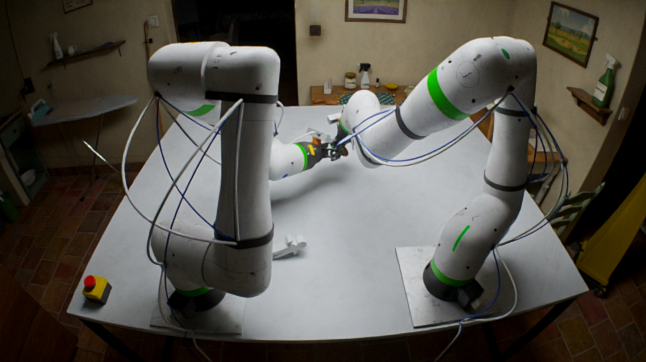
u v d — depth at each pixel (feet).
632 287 5.108
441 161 4.295
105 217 7.222
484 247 2.125
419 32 7.086
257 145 1.751
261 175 1.839
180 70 1.650
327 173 4.054
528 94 1.968
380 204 3.593
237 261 1.868
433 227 3.292
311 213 3.471
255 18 19.876
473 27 7.009
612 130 4.219
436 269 2.491
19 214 6.887
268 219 1.954
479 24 6.955
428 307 2.485
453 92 1.767
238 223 1.818
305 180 3.936
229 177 1.783
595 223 7.035
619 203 7.122
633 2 2.963
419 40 7.218
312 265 2.906
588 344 4.303
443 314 2.418
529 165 5.496
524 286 2.596
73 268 5.739
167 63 1.671
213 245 2.026
